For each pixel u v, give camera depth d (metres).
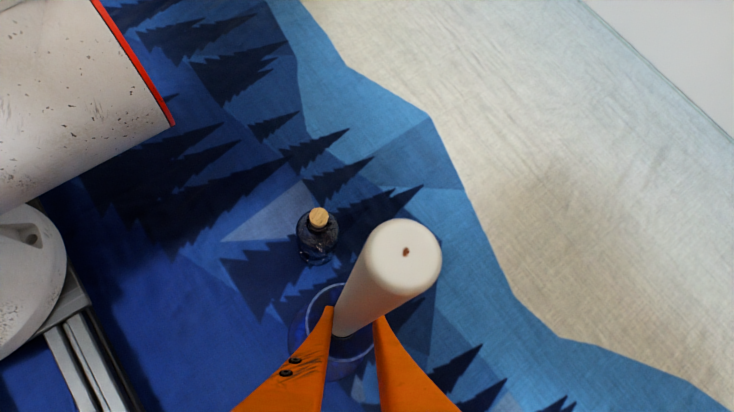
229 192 0.413
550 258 0.434
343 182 0.435
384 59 0.509
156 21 0.483
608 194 0.477
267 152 0.436
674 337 0.419
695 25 0.508
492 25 0.560
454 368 0.377
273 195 0.418
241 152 0.432
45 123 0.193
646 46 0.567
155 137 0.425
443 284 0.407
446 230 0.430
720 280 0.453
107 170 0.404
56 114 0.194
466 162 0.467
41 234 0.314
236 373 0.350
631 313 0.423
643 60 0.575
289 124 0.454
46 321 0.313
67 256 0.336
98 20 0.190
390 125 0.472
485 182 0.460
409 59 0.515
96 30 0.191
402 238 0.074
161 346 0.350
